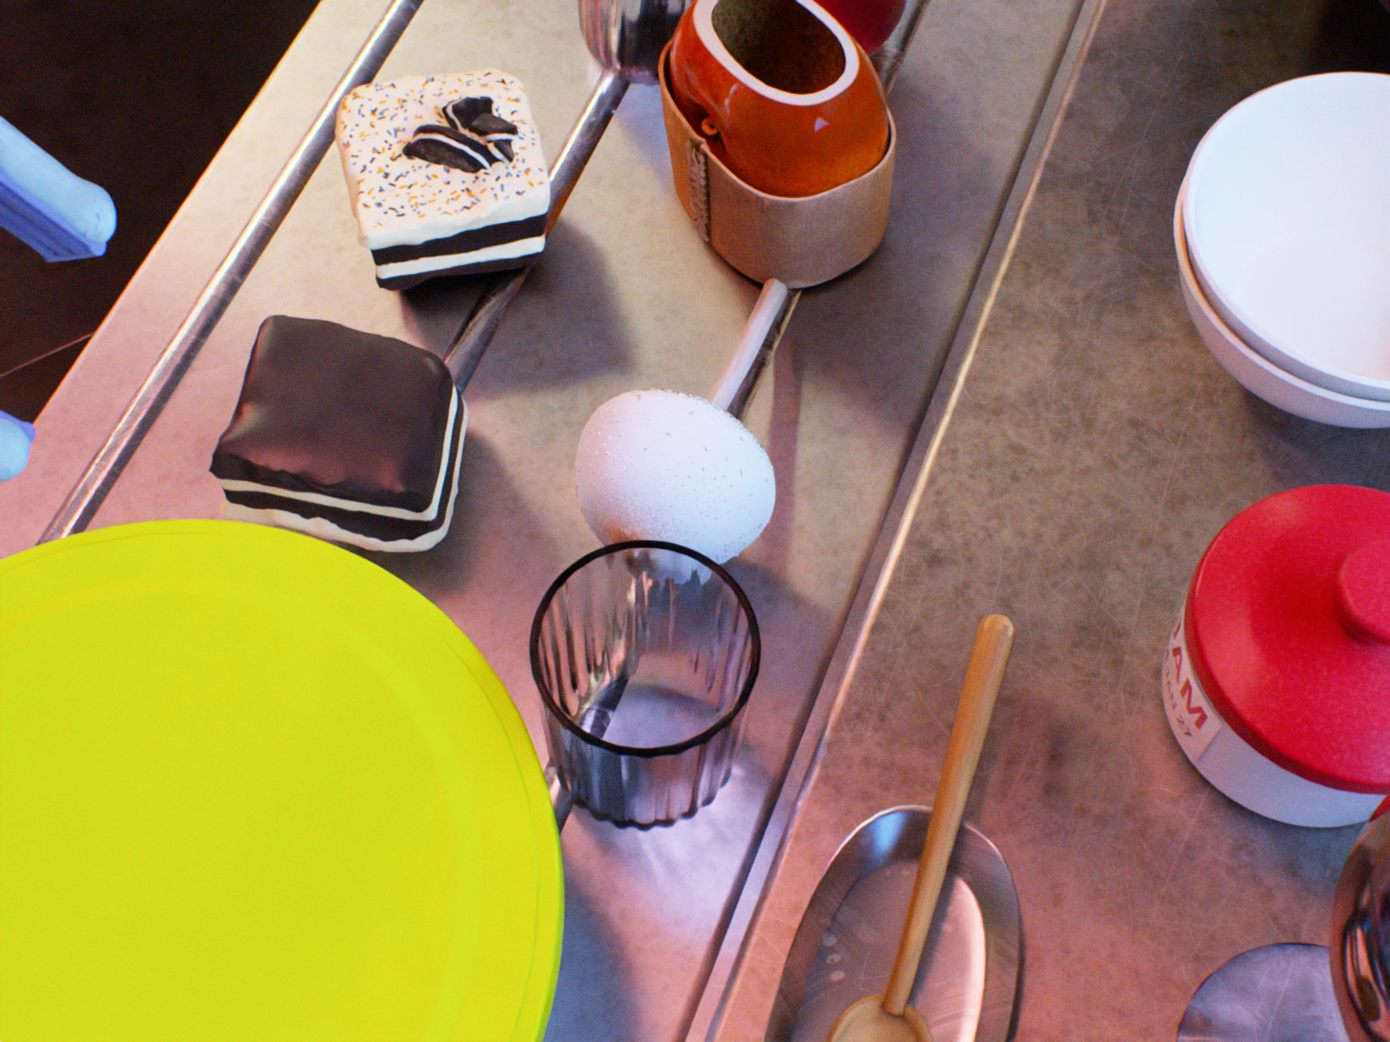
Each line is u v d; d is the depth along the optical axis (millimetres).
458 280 630
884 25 636
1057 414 532
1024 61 675
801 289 623
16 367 1327
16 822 436
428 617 465
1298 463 520
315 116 672
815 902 448
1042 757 476
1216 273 515
